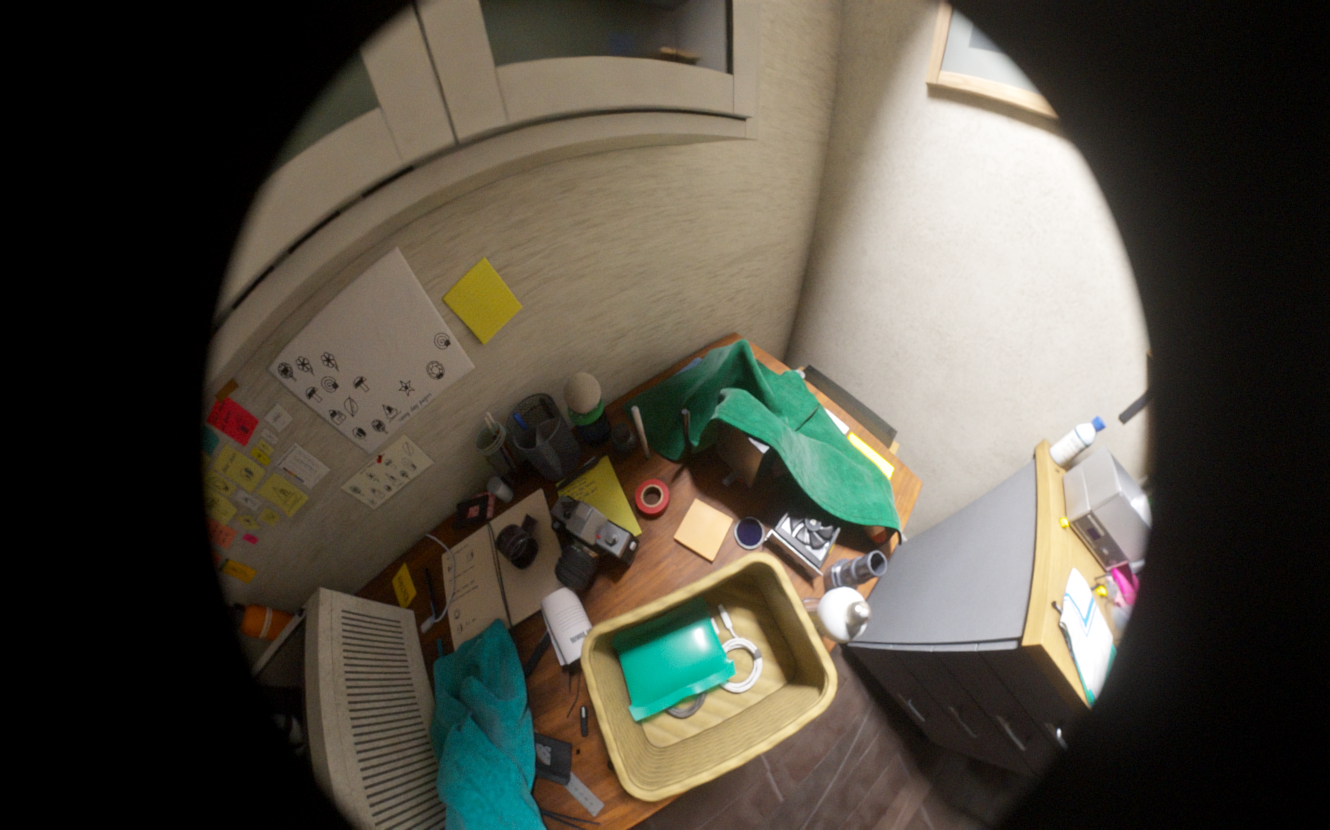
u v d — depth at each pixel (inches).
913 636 17.58
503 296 12.81
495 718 8.42
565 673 11.72
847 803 16.91
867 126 14.13
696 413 20.87
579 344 18.76
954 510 25.98
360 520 11.75
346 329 6.97
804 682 9.51
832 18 7.66
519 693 9.83
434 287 9.69
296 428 6.28
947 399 22.42
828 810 16.96
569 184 11.11
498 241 10.74
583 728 9.63
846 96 13.37
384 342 8.96
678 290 21.53
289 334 4.57
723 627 12.89
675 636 11.91
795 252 27.87
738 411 14.27
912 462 30.47
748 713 9.56
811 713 6.95
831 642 11.77
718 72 5.78
